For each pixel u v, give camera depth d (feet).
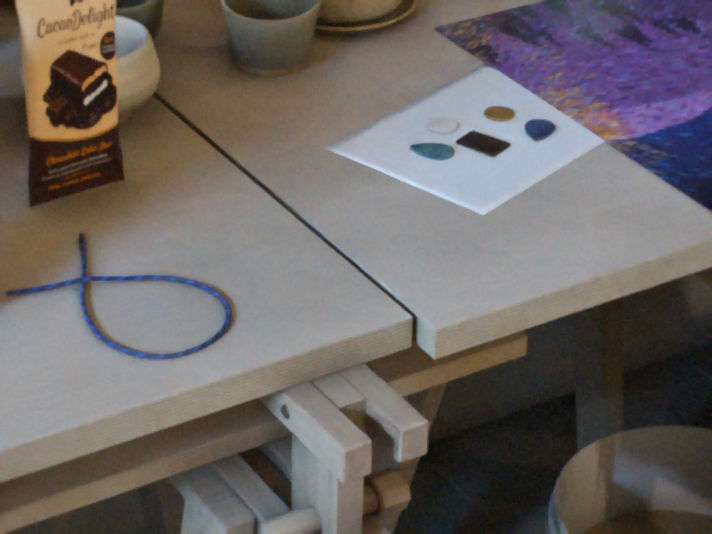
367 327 4.473
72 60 4.730
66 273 4.635
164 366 4.328
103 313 4.497
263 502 4.705
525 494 8.551
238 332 4.445
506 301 4.575
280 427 4.892
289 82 5.478
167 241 4.764
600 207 4.943
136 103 5.181
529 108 5.378
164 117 5.291
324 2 5.676
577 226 4.864
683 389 9.228
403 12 5.806
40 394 4.232
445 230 4.834
